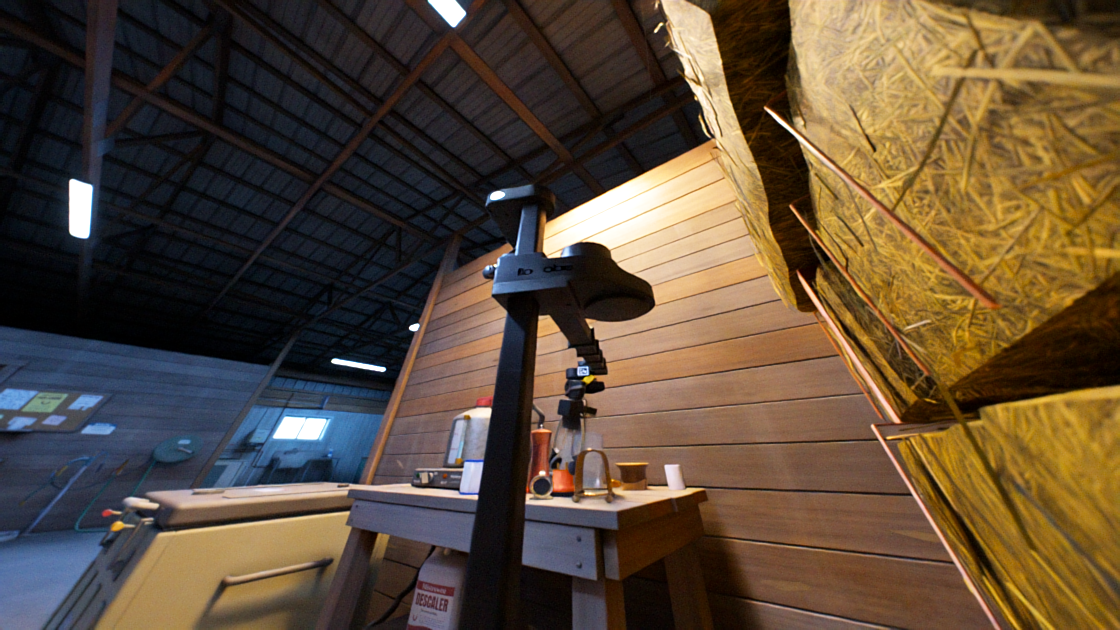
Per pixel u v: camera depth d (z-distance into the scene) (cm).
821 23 19.3
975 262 17.5
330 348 817.6
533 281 43.9
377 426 920.4
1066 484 11.7
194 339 703.7
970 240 16.7
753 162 39.6
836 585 68.1
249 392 499.3
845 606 66.0
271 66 308.3
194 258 555.2
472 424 112.6
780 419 89.5
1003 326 18.7
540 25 230.9
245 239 545.6
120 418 399.0
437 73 282.8
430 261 680.8
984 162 13.1
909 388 40.4
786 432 87.1
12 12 305.6
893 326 30.3
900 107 15.7
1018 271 15.0
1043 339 18.0
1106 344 17.3
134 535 95.3
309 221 549.6
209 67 321.1
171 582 80.4
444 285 288.4
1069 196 10.9
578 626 51.5
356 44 270.9
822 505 75.7
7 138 382.3
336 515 109.9
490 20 233.3
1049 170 10.9
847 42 17.4
